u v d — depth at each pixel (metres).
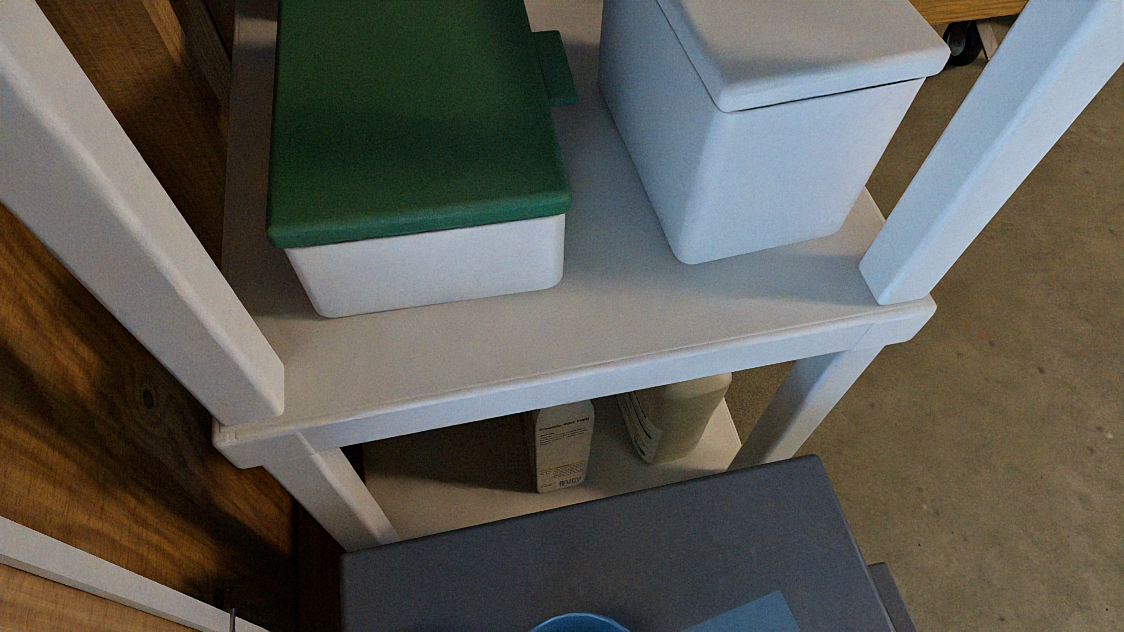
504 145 0.396
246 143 0.521
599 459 0.848
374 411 0.409
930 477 0.999
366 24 0.452
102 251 0.263
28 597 0.259
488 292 0.443
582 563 0.486
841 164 0.417
